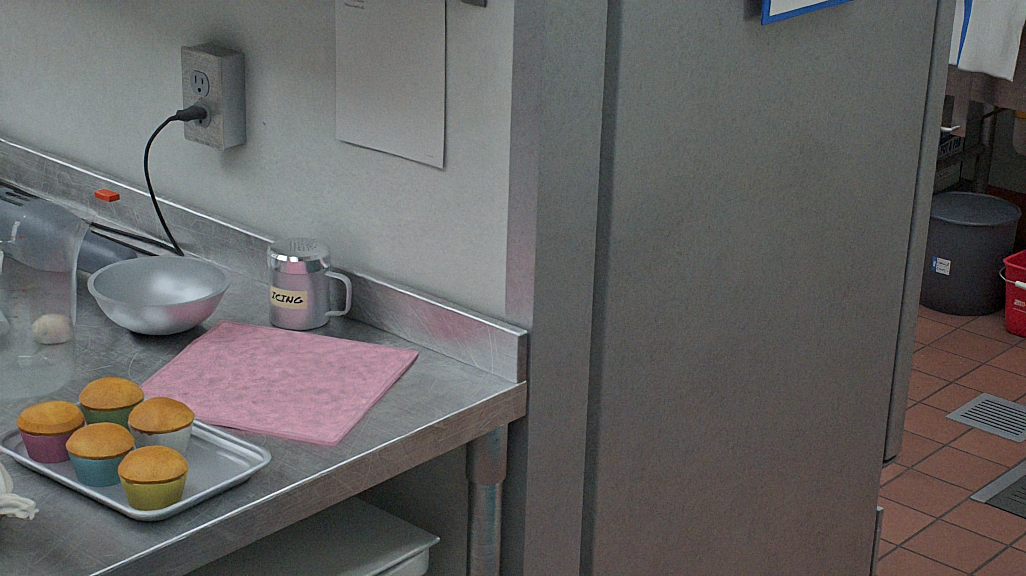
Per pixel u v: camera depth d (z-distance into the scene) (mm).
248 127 2204
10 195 2261
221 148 2184
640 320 2168
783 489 2556
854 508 2743
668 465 2305
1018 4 4160
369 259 2119
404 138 2021
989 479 3764
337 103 2080
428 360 2030
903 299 2690
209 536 1680
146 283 2145
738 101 2200
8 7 2480
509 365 1978
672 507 2340
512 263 1962
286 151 2168
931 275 4599
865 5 2366
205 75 2166
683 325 2243
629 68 2016
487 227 1975
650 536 2319
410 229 2058
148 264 2147
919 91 2542
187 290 2146
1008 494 3699
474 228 1989
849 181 2461
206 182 2288
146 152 2143
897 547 3489
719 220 2240
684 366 2270
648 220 2124
